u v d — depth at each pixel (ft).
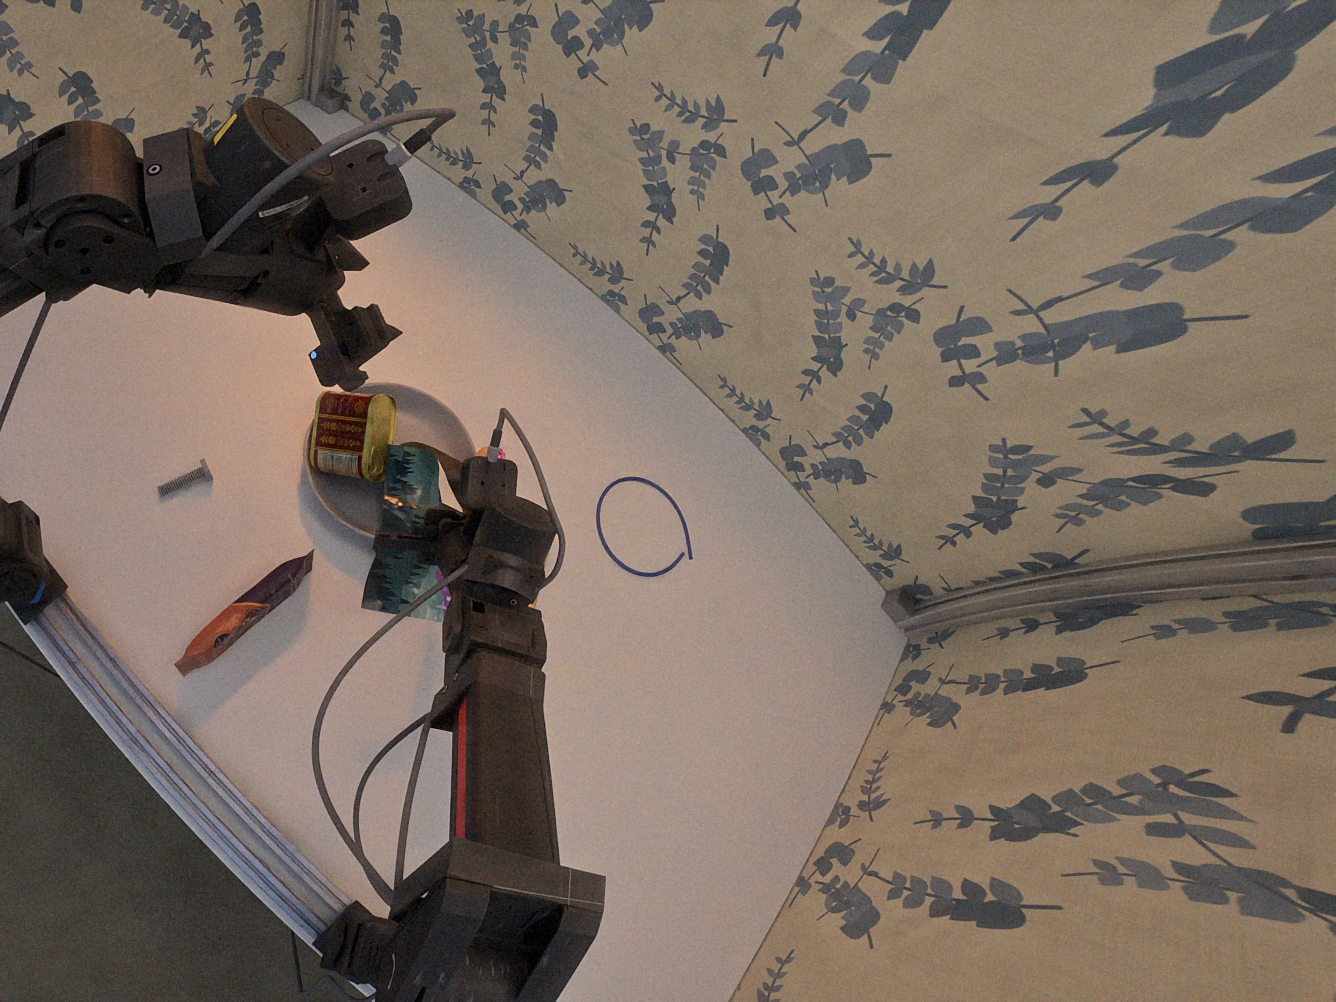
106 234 0.909
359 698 2.496
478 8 2.623
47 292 1.019
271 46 3.203
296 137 0.988
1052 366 1.964
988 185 1.803
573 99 2.657
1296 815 1.610
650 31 2.183
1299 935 1.489
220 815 2.270
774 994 2.071
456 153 3.415
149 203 0.930
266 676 2.477
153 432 2.769
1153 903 1.601
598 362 3.247
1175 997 1.496
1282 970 1.468
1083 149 1.681
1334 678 1.771
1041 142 1.706
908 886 1.974
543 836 1.076
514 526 1.671
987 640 2.478
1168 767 1.770
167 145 0.957
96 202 0.872
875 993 1.817
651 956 2.247
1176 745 1.798
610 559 2.852
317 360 1.449
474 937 1.022
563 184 3.065
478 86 2.970
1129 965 1.553
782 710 2.707
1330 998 1.429
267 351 2.989
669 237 2.823
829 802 2.571
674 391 3.264
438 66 3.037
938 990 1.716
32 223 0.862
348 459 2.539
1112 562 2.195
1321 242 1.632
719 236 2.611
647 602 2.804
